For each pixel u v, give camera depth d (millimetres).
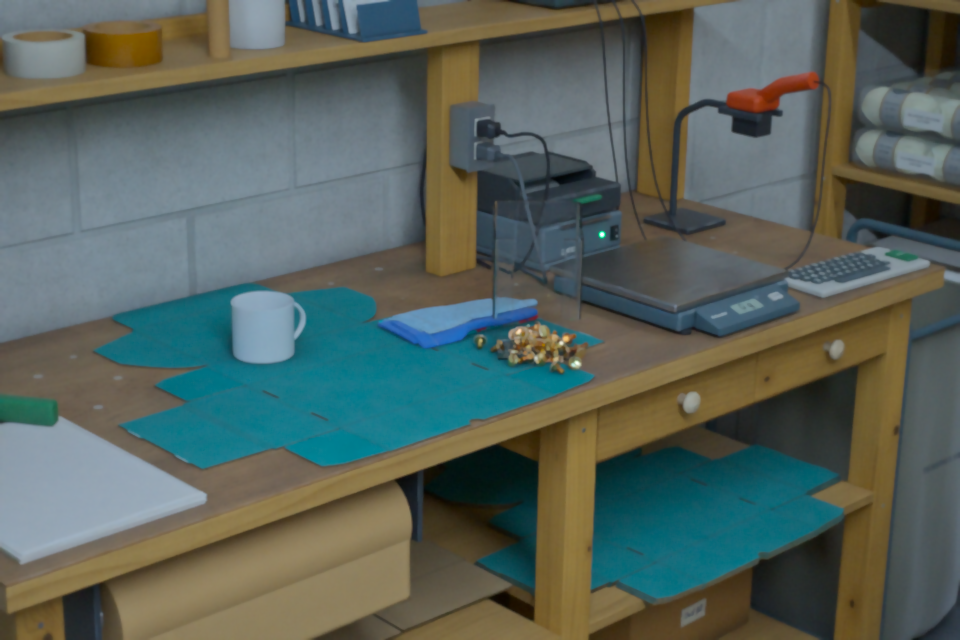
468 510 3135
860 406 3221
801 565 3594
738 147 3799
